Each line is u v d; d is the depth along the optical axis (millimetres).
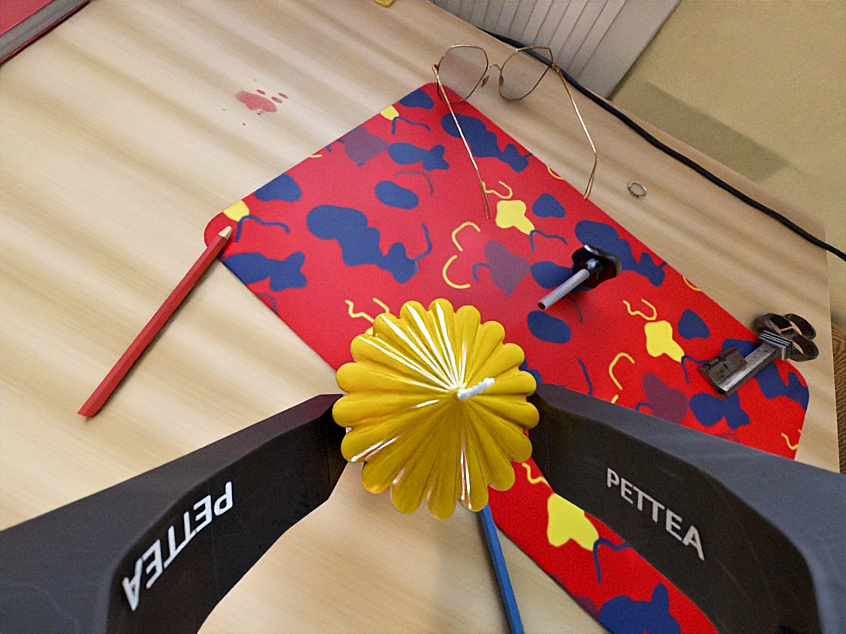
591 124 306
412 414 67
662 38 358
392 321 81
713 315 252
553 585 169
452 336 77
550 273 235
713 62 355
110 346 168
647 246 266
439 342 76
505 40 328
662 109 414
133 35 238
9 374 155
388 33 294
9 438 147
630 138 310
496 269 227
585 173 281
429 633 153
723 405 225
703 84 375
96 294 175
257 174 219
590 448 67
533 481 184
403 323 83
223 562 55
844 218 422
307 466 75
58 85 213
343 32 283
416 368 70
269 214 208
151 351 170
